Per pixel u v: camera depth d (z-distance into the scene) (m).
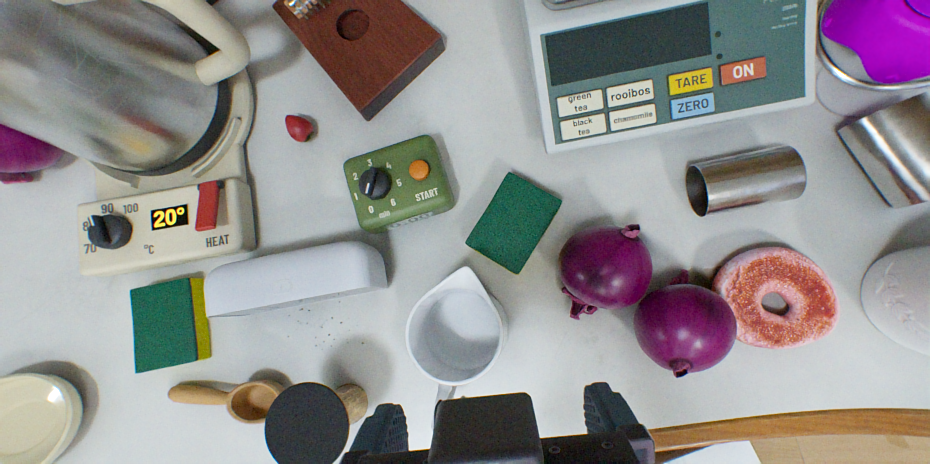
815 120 0.456
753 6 0.415
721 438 0.426
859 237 0.438
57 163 0.527
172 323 0.466
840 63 0.454
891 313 0.400
